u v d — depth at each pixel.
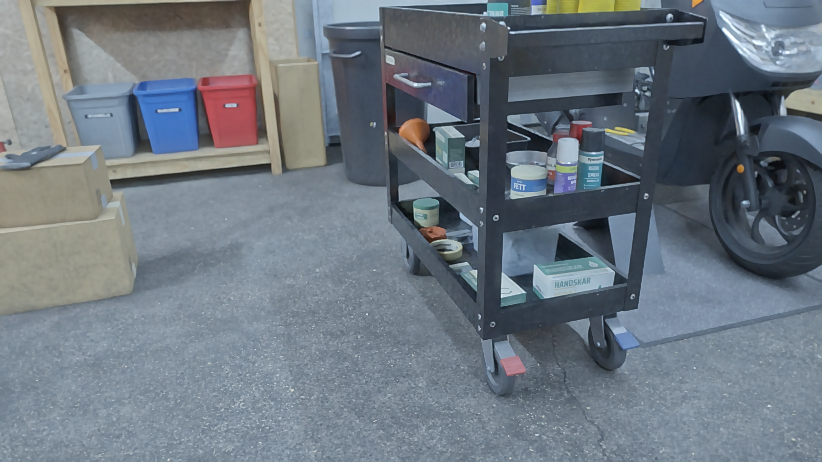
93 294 1.790
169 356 1.512
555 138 1.401
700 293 1.742
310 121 2.978
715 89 1.749
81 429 1.266
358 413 1.293
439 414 1.283
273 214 2.446
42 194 1.668
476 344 1.529
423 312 1.685
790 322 1.588
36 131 2.959
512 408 1.295
